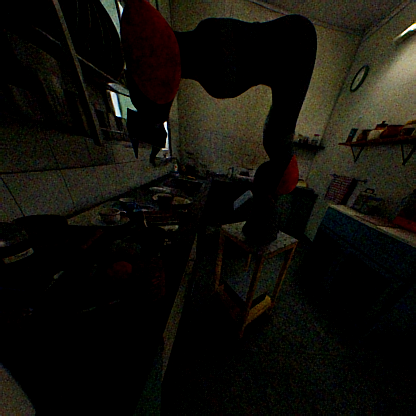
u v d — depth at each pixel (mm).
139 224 837
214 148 2811
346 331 1489
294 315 1519
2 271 490
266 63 552
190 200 1364
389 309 1217
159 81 474
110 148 1111
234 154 2879
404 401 1169
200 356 1119
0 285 497
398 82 1854
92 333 410
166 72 466
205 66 492
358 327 1398
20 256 504
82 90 527
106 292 504
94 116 559
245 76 512
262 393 1023
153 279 447
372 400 1125
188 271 898
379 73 2081
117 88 959
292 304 1626
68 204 858
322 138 2887
